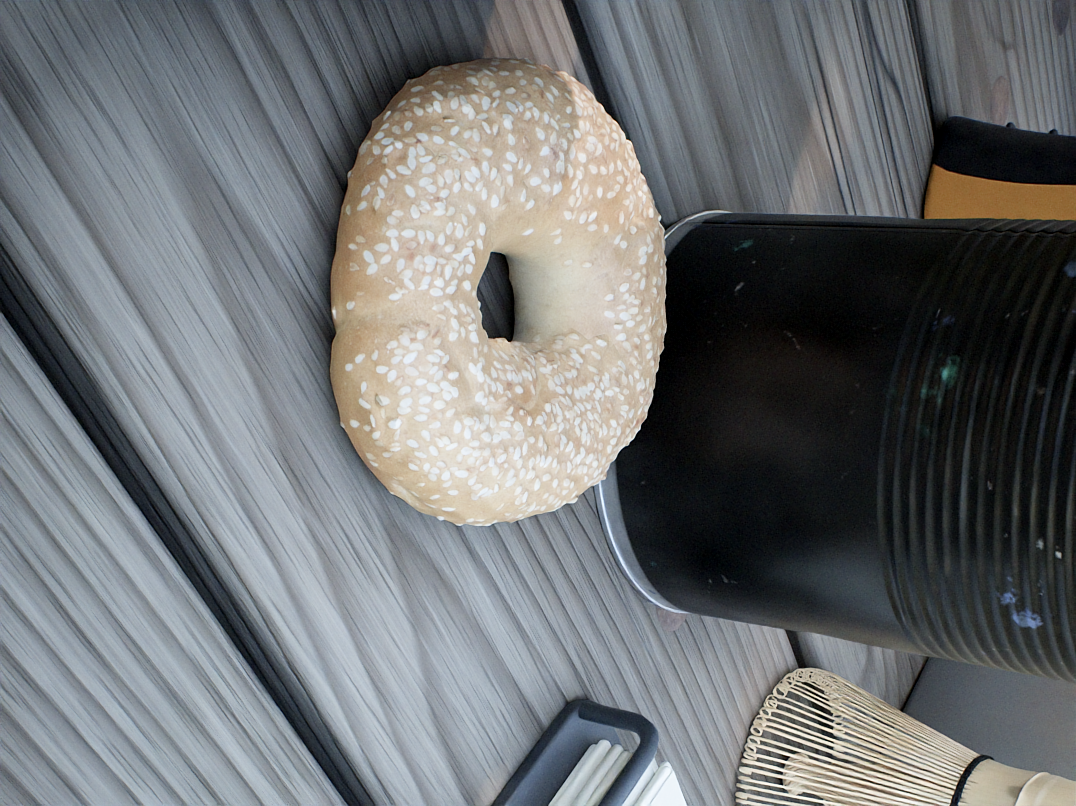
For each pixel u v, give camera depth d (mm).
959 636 334
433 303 278
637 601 386
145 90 246
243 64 261
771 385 332
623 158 307
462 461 288
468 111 277
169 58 249
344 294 277
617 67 346
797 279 339
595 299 315
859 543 329
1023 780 420
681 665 408
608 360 317
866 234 343
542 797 359
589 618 370
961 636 333
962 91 494
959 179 475
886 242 338
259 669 303
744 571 353
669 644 401
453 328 281
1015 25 520
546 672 359
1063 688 513
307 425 286
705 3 370
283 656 294
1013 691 519
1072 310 304
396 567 312
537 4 320
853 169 443
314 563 293
